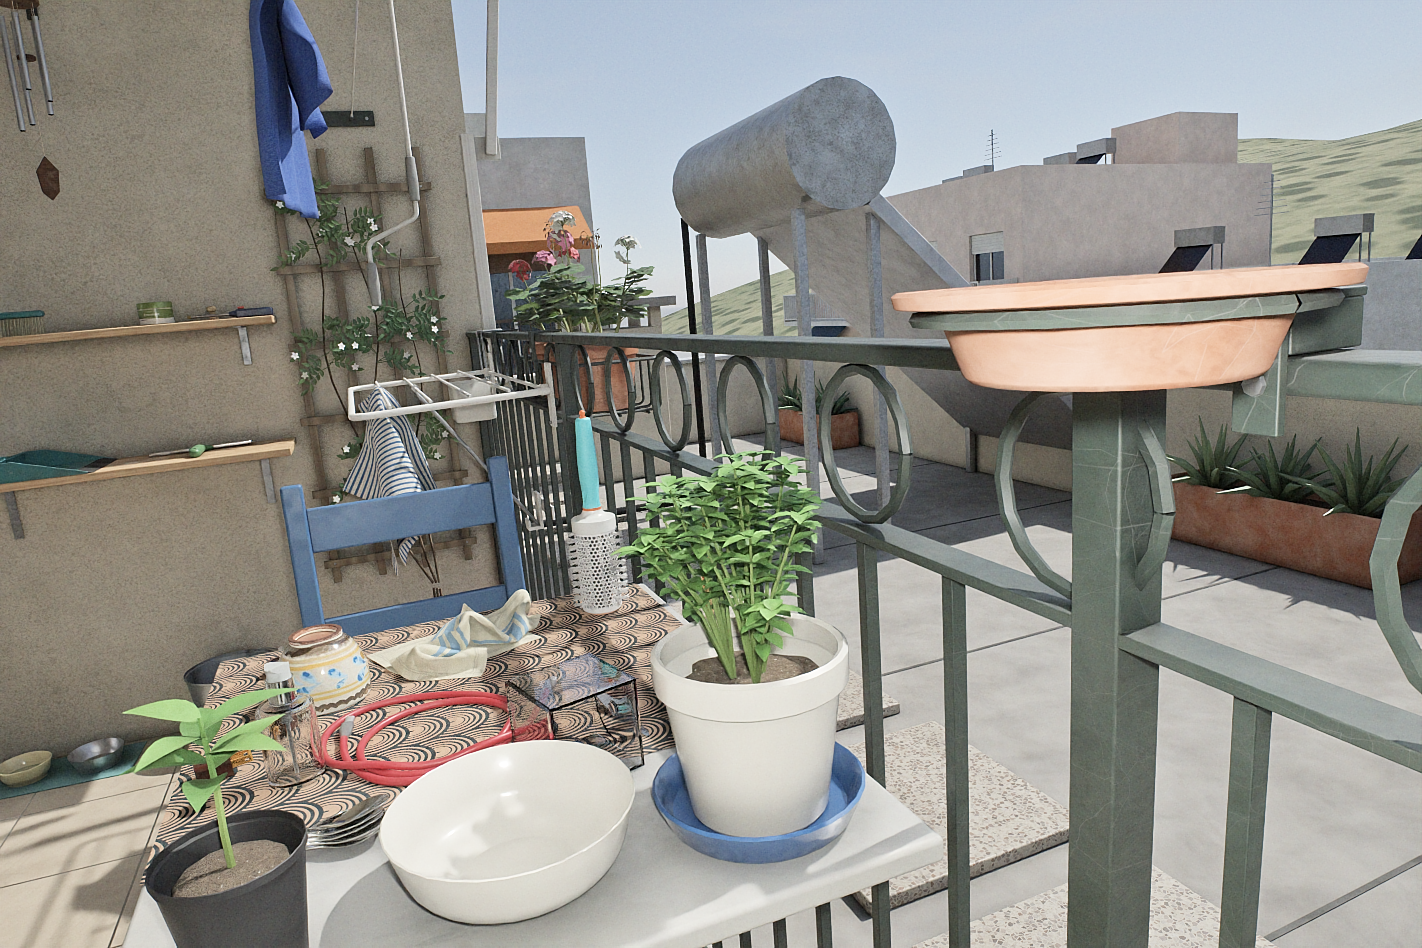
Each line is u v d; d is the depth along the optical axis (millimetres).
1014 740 2101
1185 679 2334
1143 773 464
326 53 2373
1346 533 2876
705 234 4243
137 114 2230
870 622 692
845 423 6109
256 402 2439
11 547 2266
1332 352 340
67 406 2269
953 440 5243
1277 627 2610
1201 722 2107
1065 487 4446
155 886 485
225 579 2476
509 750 649
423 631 1067
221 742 507
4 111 2122
